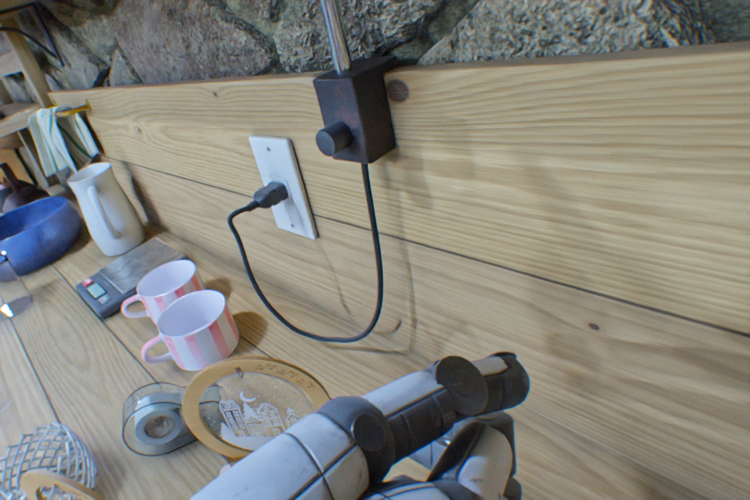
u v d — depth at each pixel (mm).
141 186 966
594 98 251
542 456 376
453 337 444
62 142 1023
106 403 578
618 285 293
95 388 608
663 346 291
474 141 321
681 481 331
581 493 346
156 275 728
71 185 890
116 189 920
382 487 148
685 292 265
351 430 157
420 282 441
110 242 930
